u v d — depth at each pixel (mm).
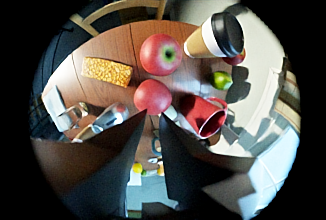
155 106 99
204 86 170
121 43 77
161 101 99
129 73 106
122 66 95
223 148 183
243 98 182
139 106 102
